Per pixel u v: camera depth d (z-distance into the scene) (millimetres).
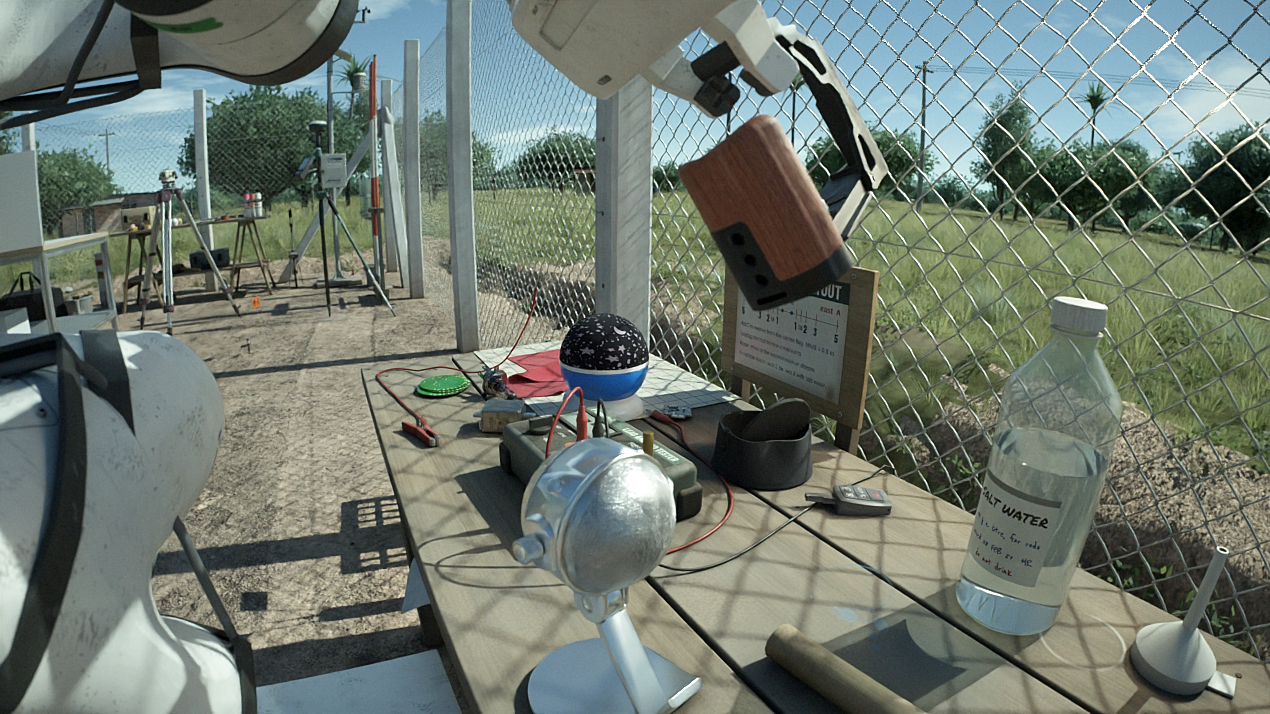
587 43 281
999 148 35842
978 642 386
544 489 291
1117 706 295
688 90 293
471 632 407
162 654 190
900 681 353
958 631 394
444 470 656
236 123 25645
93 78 248
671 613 435
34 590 124
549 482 290
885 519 557
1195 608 300
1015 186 37288
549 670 363
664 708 321
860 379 682
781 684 360
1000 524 377
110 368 208
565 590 461
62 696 137
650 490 292
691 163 231
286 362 3194
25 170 2326
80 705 148
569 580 287
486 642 398
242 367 3090
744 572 484
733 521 563
